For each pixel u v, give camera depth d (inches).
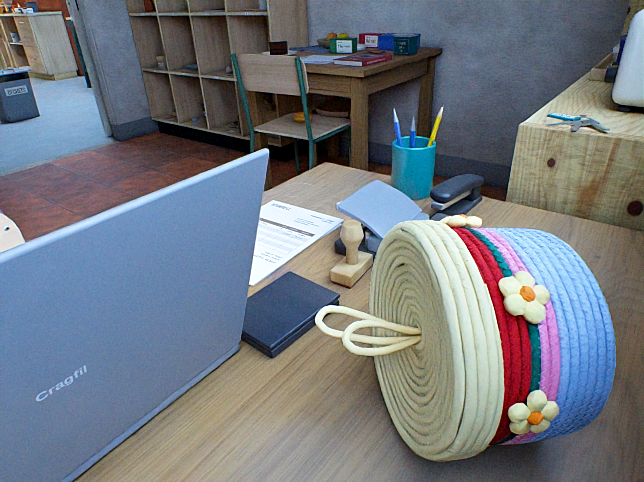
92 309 10.31
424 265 11.94
